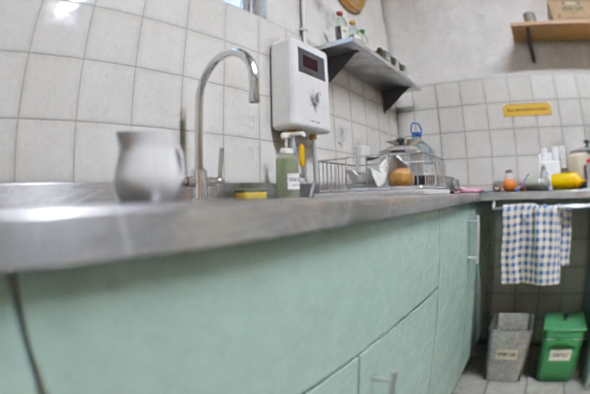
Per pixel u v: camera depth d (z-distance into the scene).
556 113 1.466
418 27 1.934
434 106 1.917
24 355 0.152
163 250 0.230
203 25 0.930
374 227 0.532
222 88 0.999
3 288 0.149
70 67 0.620
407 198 0.587
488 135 1.732
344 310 0.460
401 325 0.630
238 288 0.313
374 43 1.896
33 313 0.164
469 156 1.809
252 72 0.722
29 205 0.549
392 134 1.987
